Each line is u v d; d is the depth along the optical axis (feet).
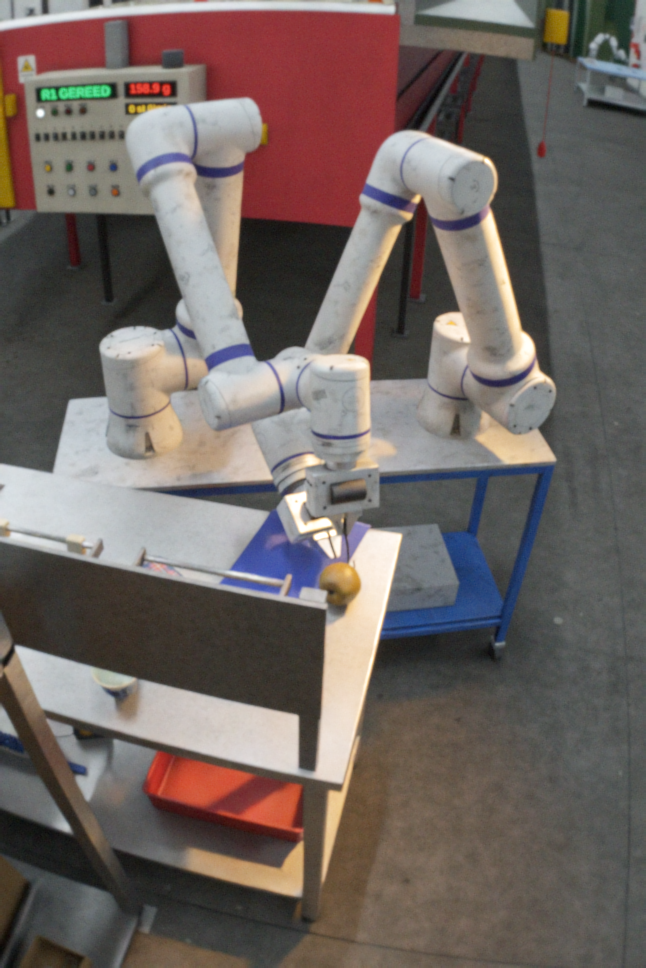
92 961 4.994
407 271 12.809
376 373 12.540
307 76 6.919
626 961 5.213
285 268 15.914
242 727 3.944
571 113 34.676
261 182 7.776
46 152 7.466
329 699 4.110
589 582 8.901
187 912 5.669
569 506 10.016
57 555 3.048
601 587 8.835
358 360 4.155
